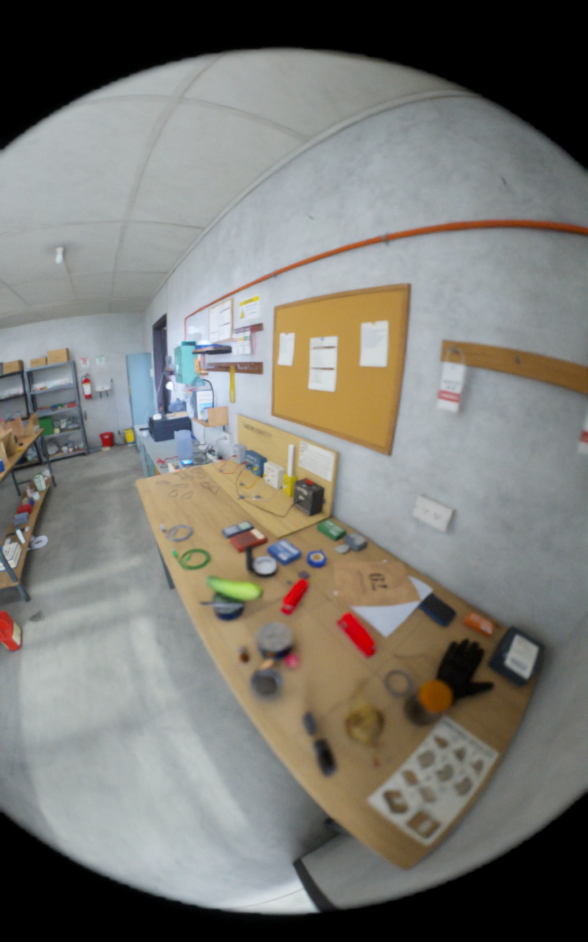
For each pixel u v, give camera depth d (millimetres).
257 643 548
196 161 686
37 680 875
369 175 518
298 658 521
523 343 424
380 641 582
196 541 944
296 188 763
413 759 307
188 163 691
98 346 3927
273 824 504
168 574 1666
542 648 404
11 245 813
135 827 376
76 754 606
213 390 1862
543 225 242
